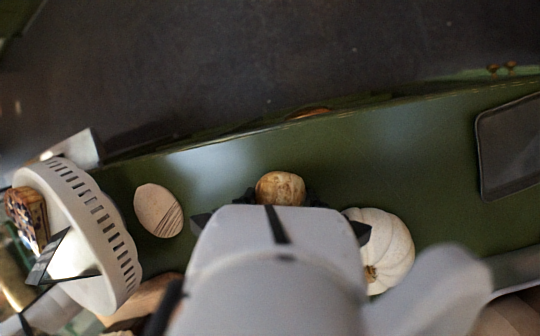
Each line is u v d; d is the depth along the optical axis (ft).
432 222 0.628
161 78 4.339
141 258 1.396
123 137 5.263
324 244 0.351
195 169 0.992
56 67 5.706
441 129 0.546
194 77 4.046
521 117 0.383
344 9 2.687
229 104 3.934
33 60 6.200
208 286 0.242
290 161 0.807
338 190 0.760
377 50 2.683
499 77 0.894
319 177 0.778
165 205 1.074
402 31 2.426
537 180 0.370
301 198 0.717
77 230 0.837
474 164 0.513
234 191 0.944
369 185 0.706
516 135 0.405
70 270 1.071
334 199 0.776
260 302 0.182
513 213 0.458
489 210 0.510
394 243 0.542
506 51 1.700
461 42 2.047
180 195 1.075
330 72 3.087
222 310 0.184
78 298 1.207
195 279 0.326
